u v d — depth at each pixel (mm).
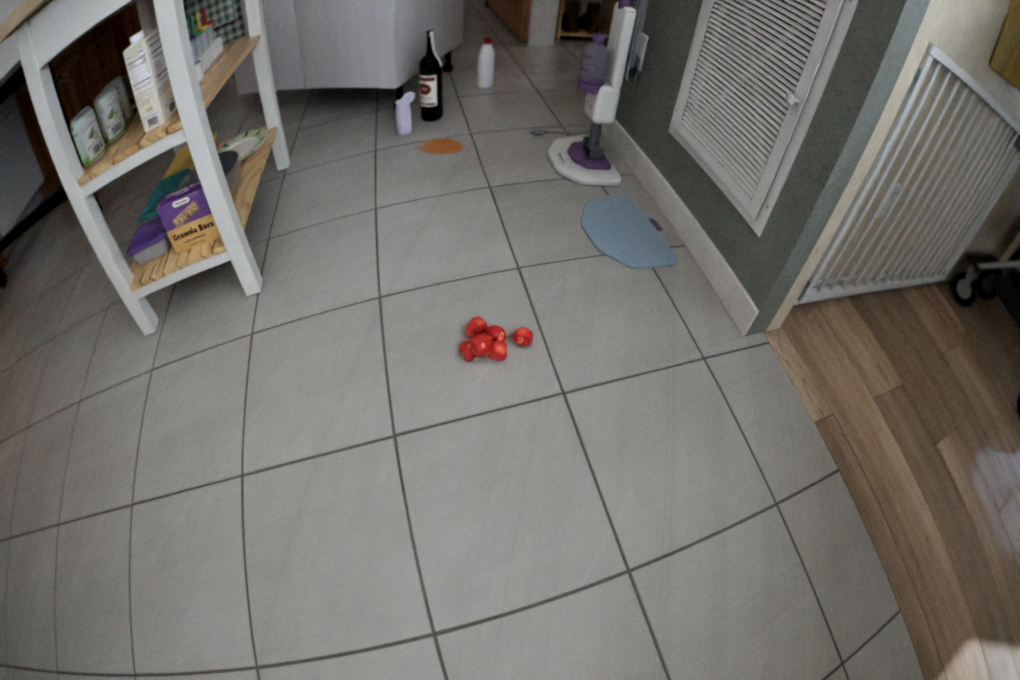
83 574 463
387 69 1211
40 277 794
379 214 1087
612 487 795
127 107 488
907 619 714
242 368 792
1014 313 1163
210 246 751
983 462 976
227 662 508
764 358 1012
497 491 760
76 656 370
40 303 739
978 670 645
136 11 1381
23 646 287
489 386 863
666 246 1151
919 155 742
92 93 1287
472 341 846
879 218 959
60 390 632
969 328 1333
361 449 757
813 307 1149
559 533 739
